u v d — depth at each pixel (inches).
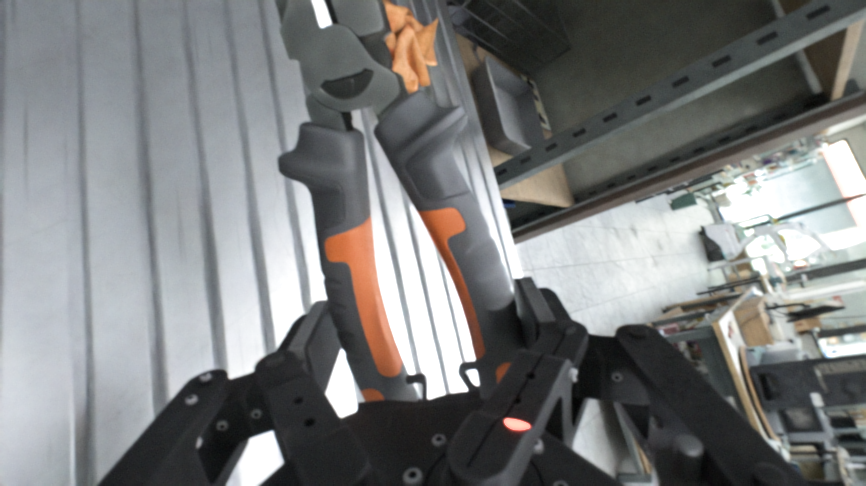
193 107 14.54
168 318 11.59
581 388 4.93
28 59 11.18
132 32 13.92
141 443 4.04
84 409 10.12
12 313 9.42
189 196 13.07
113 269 11.04
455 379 19.00
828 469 176.60
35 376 9.36
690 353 151.35
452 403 4.11
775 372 80.36
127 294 11.08
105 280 10.84
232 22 16.43
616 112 25.63
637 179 40.04
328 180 5.33
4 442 8.72
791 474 2.98
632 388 4.72
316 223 5.77
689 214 284.95
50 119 11.10
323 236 5.74
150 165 12.57
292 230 15.91
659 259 189.24
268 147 15.75
